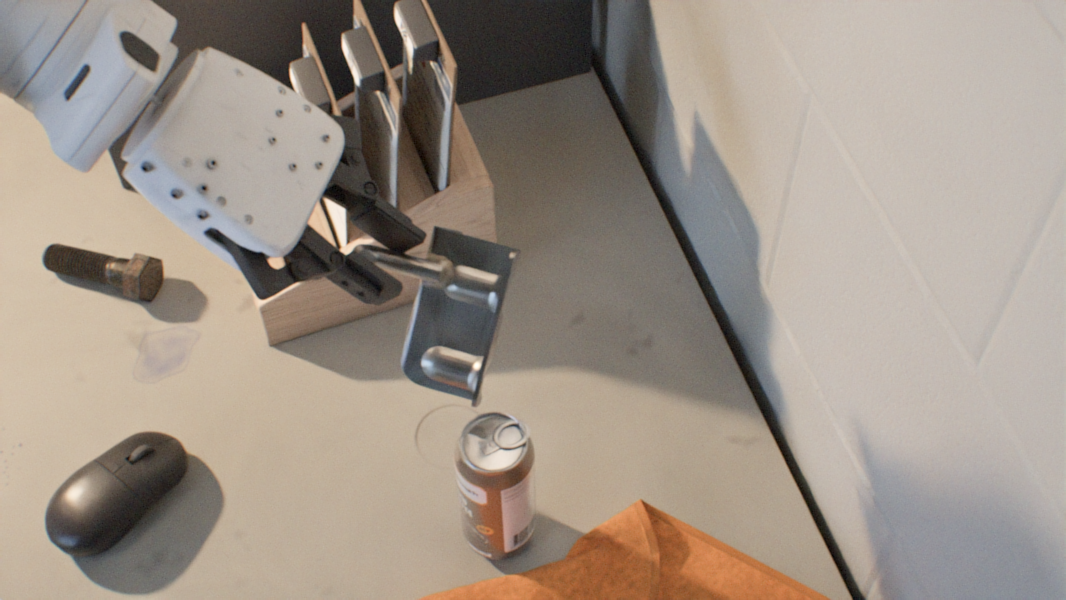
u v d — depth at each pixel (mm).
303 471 1032
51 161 1199
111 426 1053
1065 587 698
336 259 823
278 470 1032
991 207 668
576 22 1196
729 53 948
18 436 1049
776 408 1056
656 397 1066
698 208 1108
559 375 1077
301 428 1052
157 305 1115
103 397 1067
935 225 728
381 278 834
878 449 884
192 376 1078
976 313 711
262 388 1072
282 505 1016
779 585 978
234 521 1009
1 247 1147
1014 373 688
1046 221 627
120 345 1094
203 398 1067
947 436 782
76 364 1084
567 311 1110
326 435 1048
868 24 740
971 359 732
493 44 1185
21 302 1117
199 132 775
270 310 1055
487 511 917
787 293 966
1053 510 688
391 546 998
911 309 782
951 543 815
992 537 761
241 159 787
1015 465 714
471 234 1071
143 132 779
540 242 1149
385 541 1000
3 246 1148
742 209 1008
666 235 1152
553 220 1161
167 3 1039
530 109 1230
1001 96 633
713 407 1061
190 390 1071
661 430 1050
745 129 958
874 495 915
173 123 768
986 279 691
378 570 988
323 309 1078
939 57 677
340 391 1070
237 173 784
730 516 1010
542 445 1043
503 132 1215
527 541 977
